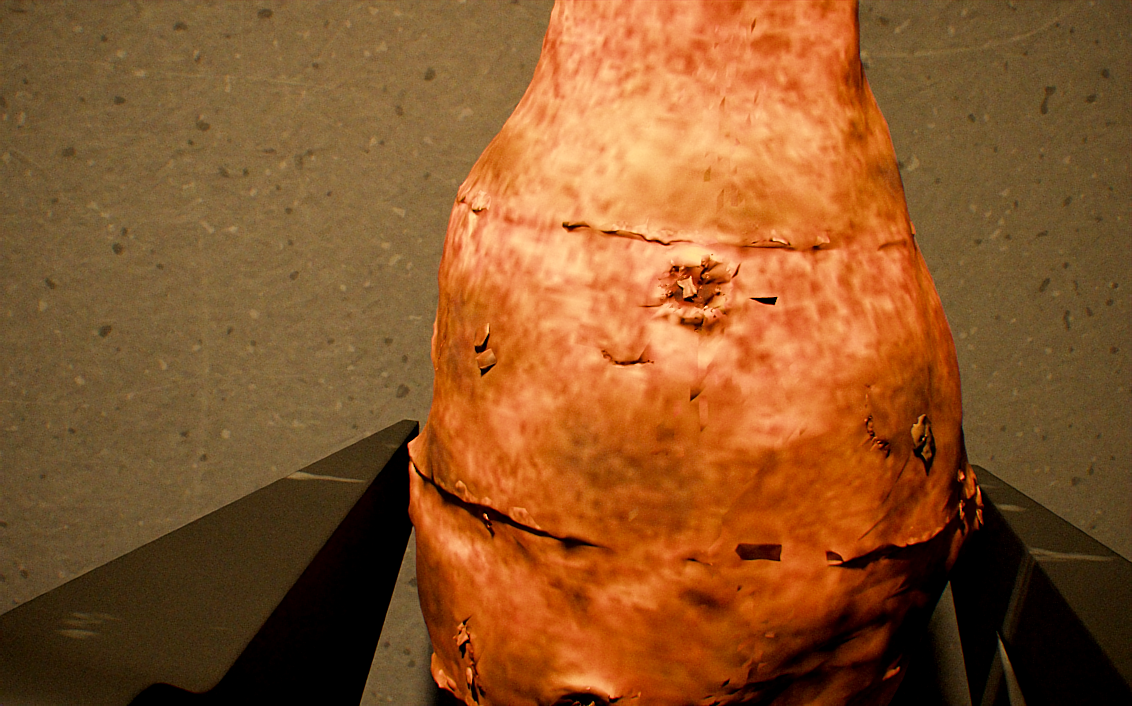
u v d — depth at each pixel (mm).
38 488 153
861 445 121
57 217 145
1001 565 138
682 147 121
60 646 103
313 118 148
